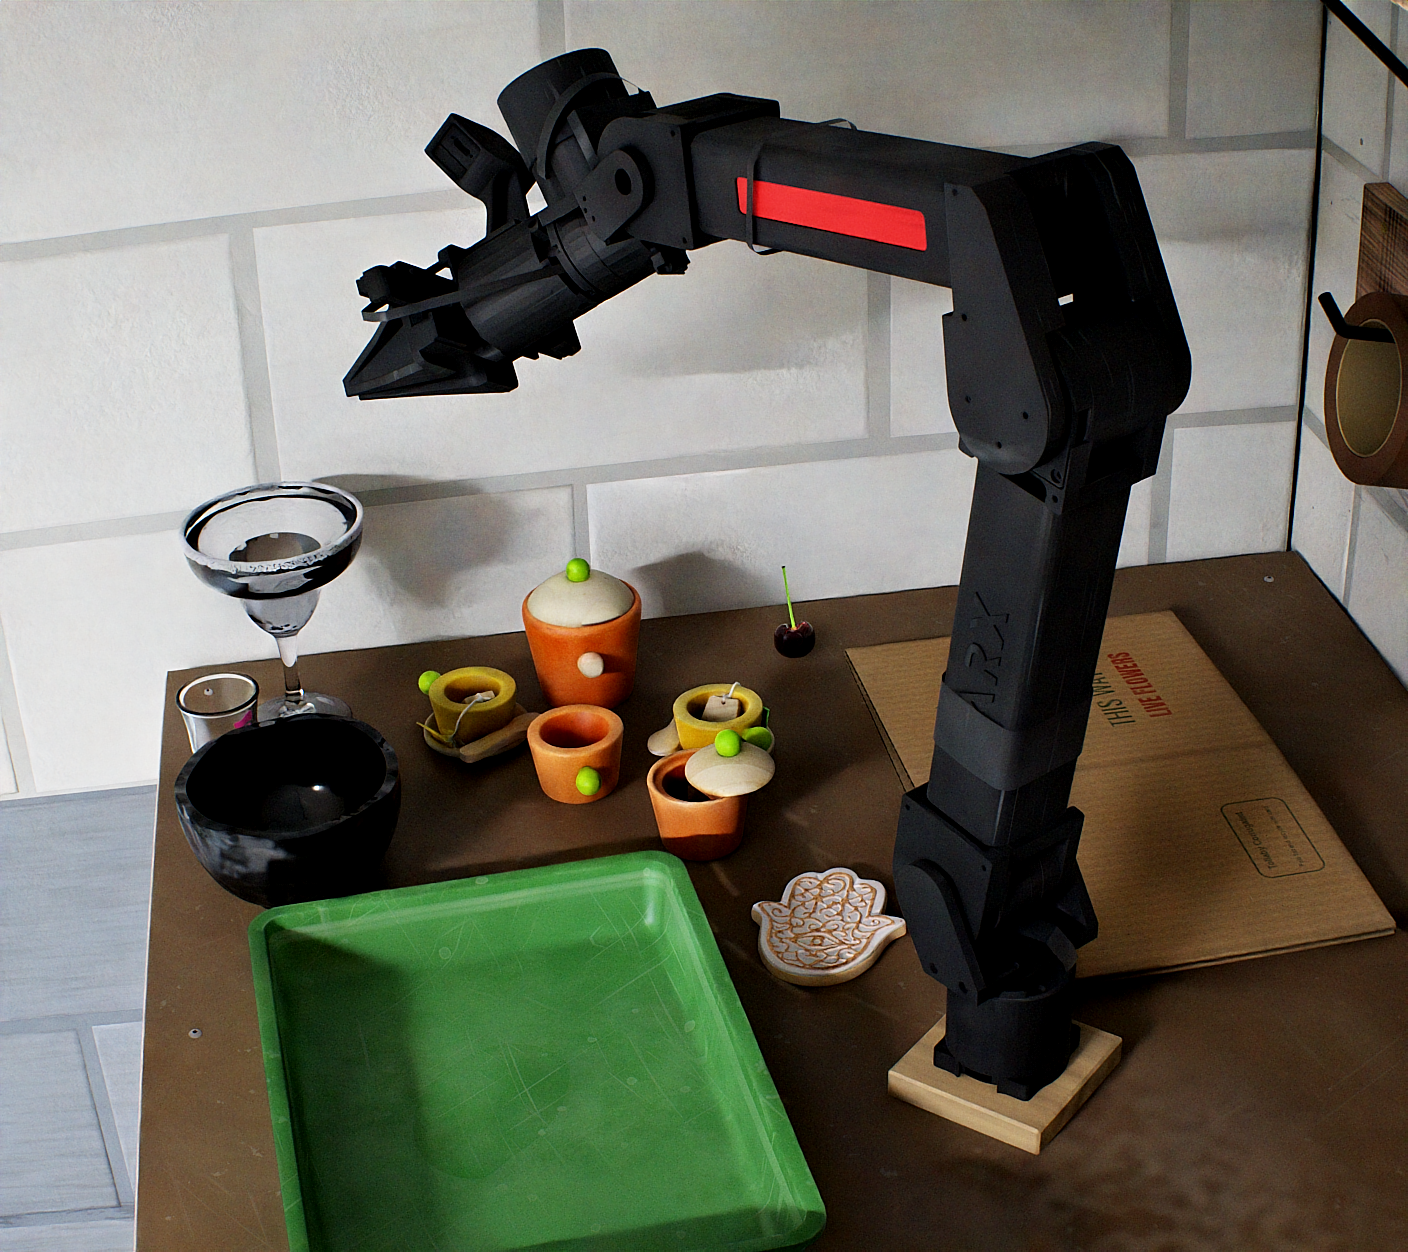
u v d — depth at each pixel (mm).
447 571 1530
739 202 1016
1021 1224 1037
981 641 985
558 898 1224
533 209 1416
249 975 1221
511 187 1180
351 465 1481
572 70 1114
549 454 1500
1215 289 1516
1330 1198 1039
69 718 1537
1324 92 1450
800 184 976
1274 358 1549
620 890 1231
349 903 1200
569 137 1117
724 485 1532
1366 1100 1098
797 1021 1175
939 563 1588
